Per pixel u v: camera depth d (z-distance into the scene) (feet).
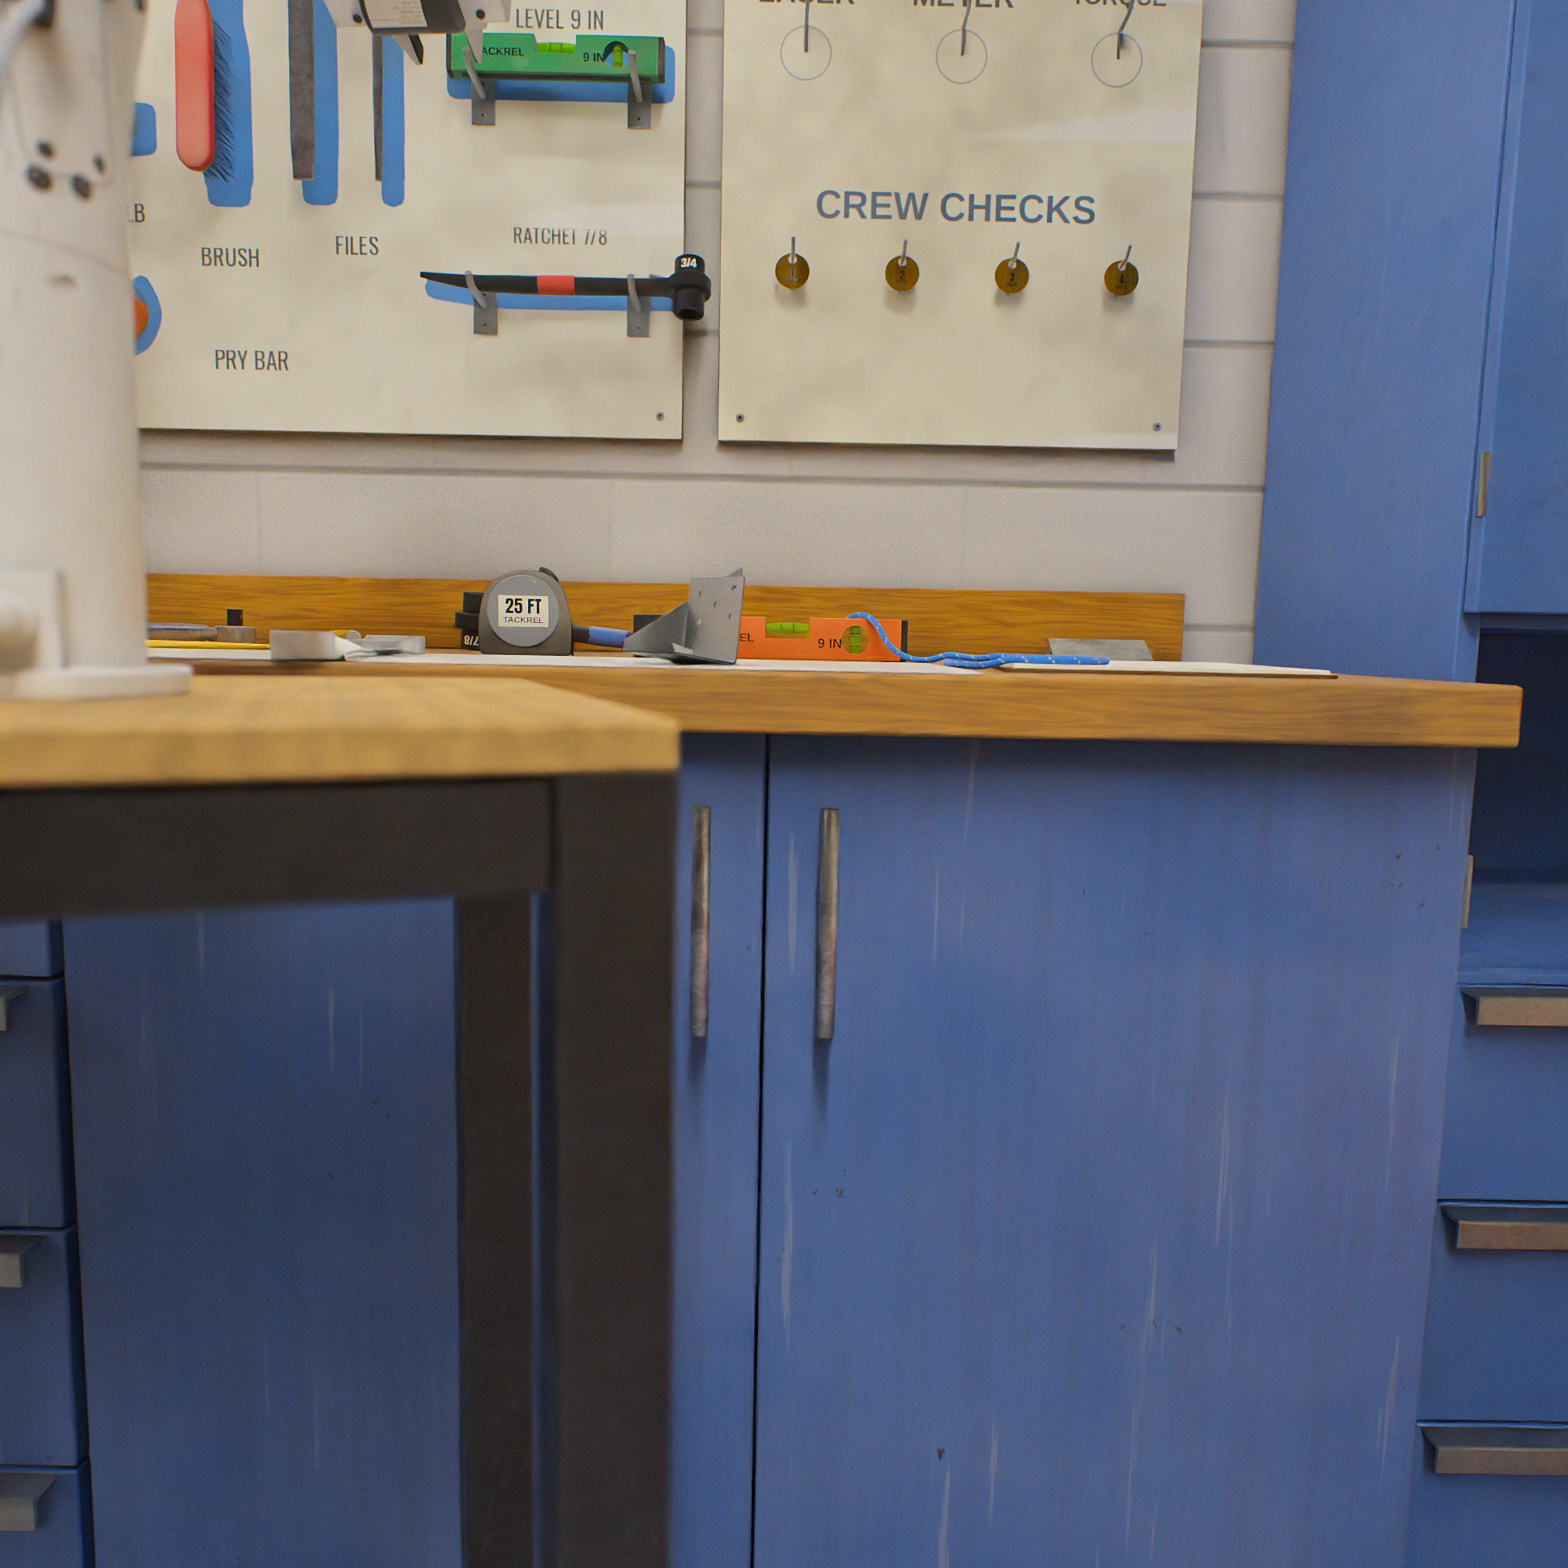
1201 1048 2.654
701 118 4.279
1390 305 3.497
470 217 4.252
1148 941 2.624
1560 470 3.017
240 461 4.413
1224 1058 2.657
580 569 4.465
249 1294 2.712
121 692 1.375
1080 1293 2.721
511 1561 2.275
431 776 1.128
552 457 4.416
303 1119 2.663
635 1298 1.261
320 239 4.258
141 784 1.079
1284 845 2.601
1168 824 2.594
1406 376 3.401
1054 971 2.631
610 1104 1.225
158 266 4.266
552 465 4.420
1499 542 3.038
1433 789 2.588
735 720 2.432
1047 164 4.240
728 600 2.715
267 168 4.229
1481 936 3.417
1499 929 3.507
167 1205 2.686
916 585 4.478
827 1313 2.723
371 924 2.612
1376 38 3.609
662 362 4.313
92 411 1.373
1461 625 3.127
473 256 4.267
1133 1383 2.747
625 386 4.323
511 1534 2.269
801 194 4.248
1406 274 3.412
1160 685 2.427
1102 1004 2.641
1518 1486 3.345
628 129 4.219
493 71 4.063
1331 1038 2.652
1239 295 4.360
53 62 1.298
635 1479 1.286
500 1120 2.167
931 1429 2.758
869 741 2.570
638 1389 1.274
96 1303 2.712
